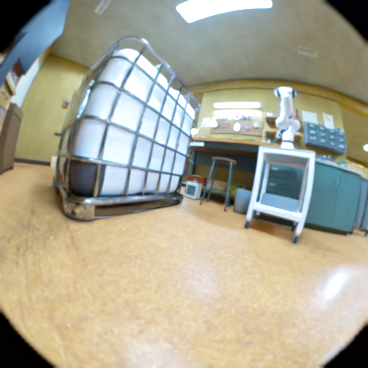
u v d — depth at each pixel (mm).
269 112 1818
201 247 589
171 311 212
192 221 961
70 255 265
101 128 536
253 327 153
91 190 571
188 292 291
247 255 546
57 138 1778
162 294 266
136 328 138
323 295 163
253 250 601
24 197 367
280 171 1224
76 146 491
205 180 2173
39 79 797
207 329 164
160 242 563
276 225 1160
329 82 860
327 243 618
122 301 201
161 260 429
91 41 946
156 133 885
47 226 317
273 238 790
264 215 1338
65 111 1745
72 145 488
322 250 518
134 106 675
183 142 1287
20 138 930
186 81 2548
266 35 786
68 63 1213
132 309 188
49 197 566
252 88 1966
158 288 286
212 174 2368
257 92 1916
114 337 94
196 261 464
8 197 234
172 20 864
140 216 830
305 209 666
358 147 1586
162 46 1463
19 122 507
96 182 559
